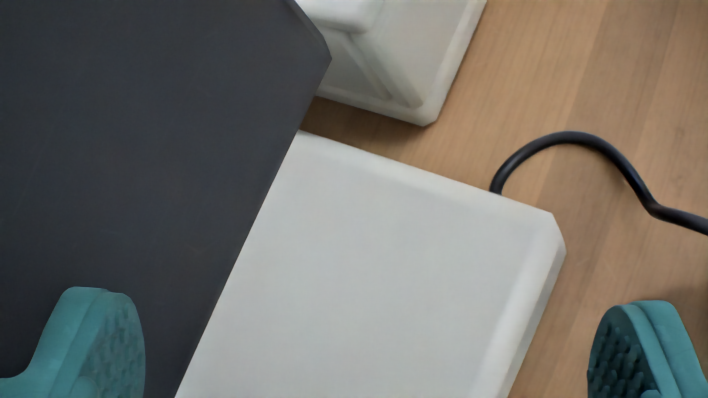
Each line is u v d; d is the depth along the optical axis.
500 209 0.293
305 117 0.415
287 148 0.173
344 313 0.306
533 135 0.354
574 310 0.317
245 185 0.163
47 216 0.113
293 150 0.345
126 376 0.110
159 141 0.133
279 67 0.159
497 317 0.278
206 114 0.142
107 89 0.117
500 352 0.275
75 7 0.105
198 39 0.133
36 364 0.092
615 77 0.345
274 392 0.306
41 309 0.118
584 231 0.327
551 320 0.320
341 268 0.313
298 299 0.317
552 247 0.284
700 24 0.334
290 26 0.158
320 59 0.173
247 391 0.311
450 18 0.344
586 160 0.338
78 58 0.109
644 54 0.343
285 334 0.314
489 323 0.278
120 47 0.116
